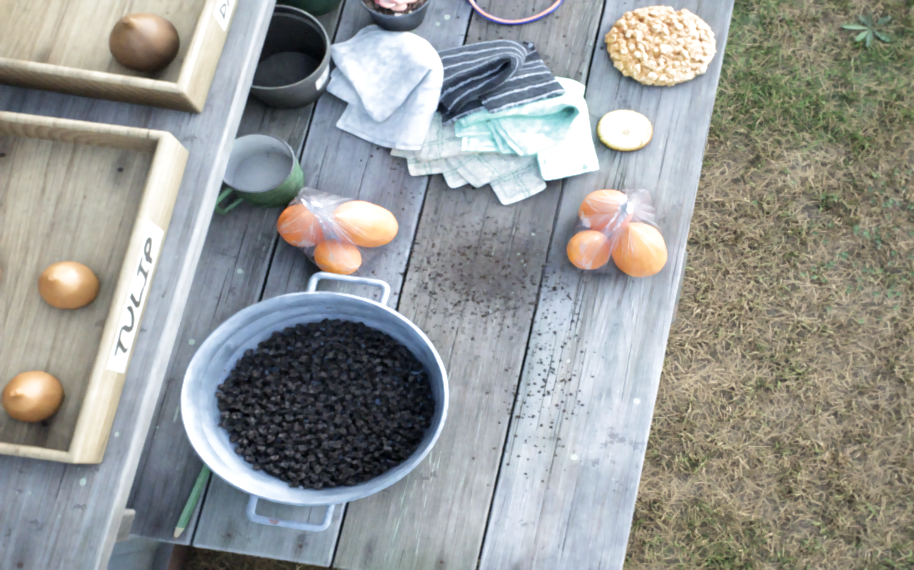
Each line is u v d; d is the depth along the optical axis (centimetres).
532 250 131.6
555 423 126.9
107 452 78.6
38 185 82.2
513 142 128.6
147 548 188.3
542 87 128.9
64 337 79.6
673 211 132.5
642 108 135.5
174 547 200.0
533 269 131.1
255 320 121.7
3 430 78.2
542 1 138.8
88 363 79.2
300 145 134.8
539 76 130.0
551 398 127.6
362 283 121.8
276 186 125.0
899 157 227.6
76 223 81.5
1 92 84.8
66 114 84.3
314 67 136.6
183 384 115.7
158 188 78.5
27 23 85.2
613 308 129.9
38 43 84.8
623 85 136.2
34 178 82.3
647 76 134.4
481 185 132.1
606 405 127.4
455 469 125.9
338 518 124.7
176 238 82.1
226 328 118.3
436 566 123.5
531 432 126.7
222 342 120.0
